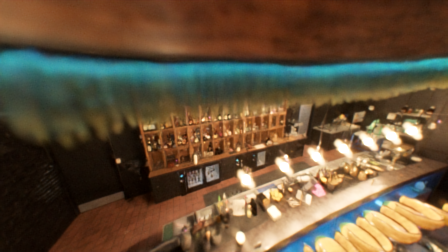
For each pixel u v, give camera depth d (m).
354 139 5.929
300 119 6.256
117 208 3.319
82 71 0.556
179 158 3.591
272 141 4.310
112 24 0.499
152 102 0.682
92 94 0.598
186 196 3.503
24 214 2.394
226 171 3.859
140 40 0.527
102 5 0.481
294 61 0.846
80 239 2.803
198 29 0.602
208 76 0.802
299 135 5.007
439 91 4.782
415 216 2.196
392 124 5.580
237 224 1.816
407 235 1.948
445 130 3.627
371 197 2.357
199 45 0.609
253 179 4.009
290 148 4.722
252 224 1.820
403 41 1.220
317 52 0.898
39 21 0.441
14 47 0.440
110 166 3.245
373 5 0.976
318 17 0.837
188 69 0.688
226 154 3.821
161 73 0.669
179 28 0.574
